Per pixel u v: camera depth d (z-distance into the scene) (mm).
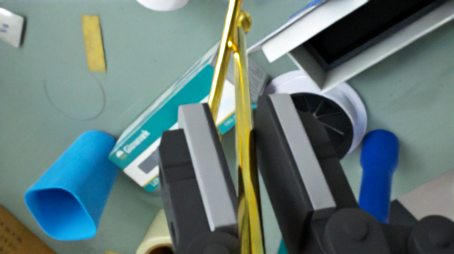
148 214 683
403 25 460
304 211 137
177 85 539
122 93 594
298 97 545
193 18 528
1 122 660
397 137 546
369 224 133
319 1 379
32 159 681
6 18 568
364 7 476
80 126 633
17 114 646
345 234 131
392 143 532
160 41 550
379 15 477
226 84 500
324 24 396
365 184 499
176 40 545
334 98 516
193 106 153
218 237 128
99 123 624
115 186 670
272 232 651
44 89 616
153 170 574
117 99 600
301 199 138
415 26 450
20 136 664
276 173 155
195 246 126
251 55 536
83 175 565
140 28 547
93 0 542
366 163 522
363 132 547
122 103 601
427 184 777
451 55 487
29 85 618
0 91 634
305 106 548
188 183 143
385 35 469
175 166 146
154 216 677
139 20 543
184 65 558
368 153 527
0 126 664
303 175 142
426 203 794
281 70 537
